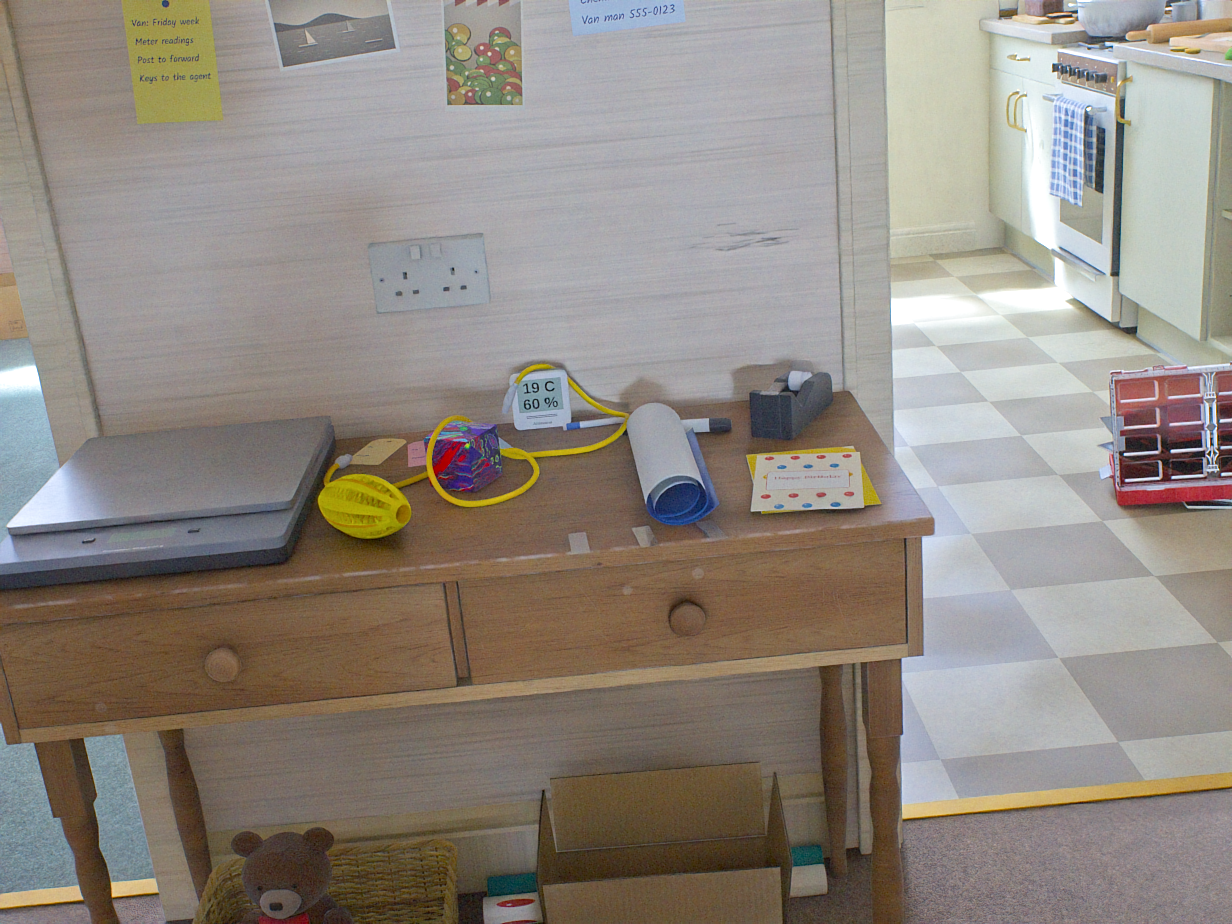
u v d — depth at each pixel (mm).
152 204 1819
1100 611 2843
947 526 3297
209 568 1522
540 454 1771
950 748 2427
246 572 1514
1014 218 5528
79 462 1767
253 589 1489
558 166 1825
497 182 1828
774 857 1909
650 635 1551
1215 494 3243
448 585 1523
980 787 2312
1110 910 2006
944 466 3652
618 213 1848
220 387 1904
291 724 2079
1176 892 2030
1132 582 2950
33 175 1779
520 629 1542
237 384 1903
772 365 1926
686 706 2097
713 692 2091
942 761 2392
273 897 1879
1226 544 3081
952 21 5610
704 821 1996
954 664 2694
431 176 1822
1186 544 3098
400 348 1896
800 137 1826
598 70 1787
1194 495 3255
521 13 1759
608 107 1803
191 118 1783
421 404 1924
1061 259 4879
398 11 1753
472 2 1753
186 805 2027
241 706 1559
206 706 1557
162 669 1540
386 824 2128
